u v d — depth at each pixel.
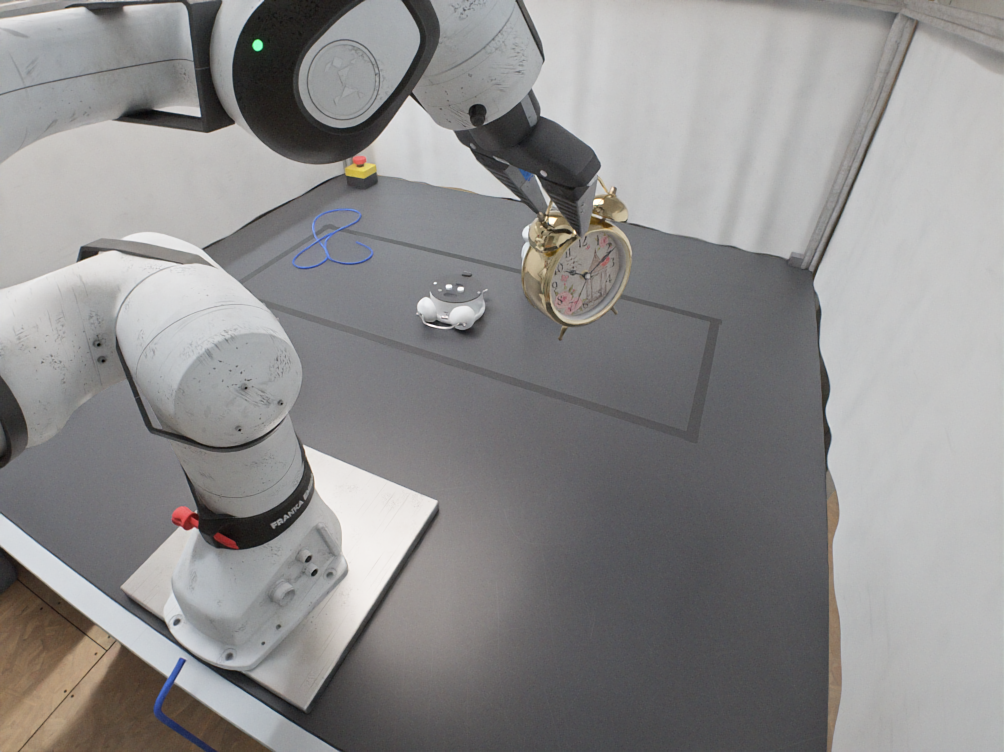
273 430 0.403
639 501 0.716
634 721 0.507
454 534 0.672
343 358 0.937
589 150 0.358
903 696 0.404
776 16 0.990
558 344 0.982
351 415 0.830
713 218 1.289
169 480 0.721
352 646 0.560
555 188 0.396
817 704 0.514
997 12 0.839
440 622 0.584
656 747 0.488
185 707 1.194
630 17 1.103
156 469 0.735
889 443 0.614
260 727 0.495
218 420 0.336
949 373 0.513
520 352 0.961
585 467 0.760
